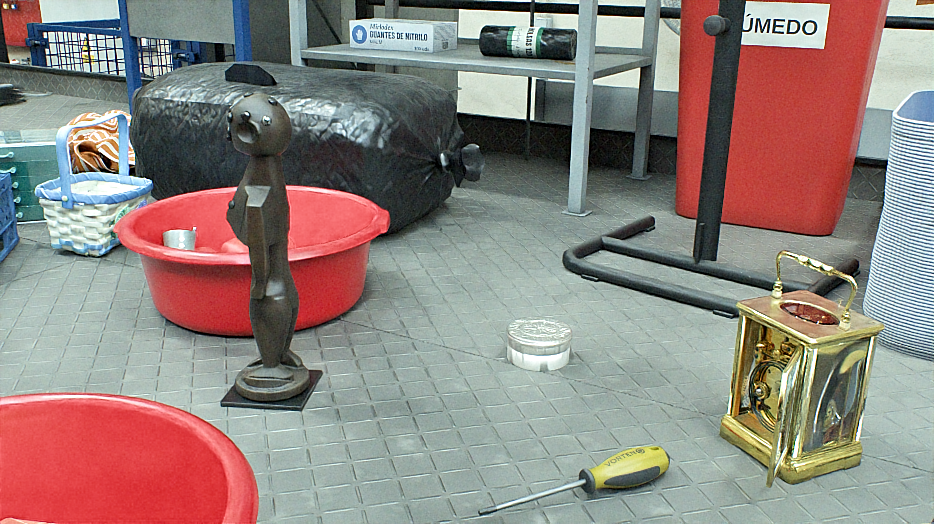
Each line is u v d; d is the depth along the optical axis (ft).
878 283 4.027
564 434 3.273
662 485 2.962
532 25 7.416
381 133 5.137
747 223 5.902
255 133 3.134
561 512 2.807
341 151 5.084
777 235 5.745
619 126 8.115
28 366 3.750
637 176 7.212
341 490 2.906
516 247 5.421
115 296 4.538
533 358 3.763
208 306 3.950
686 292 4.525
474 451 3.150
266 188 3.235
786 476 2.981
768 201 5.787
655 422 3.369
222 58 9.457
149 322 4.221
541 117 8.471
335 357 3.880
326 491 2.899
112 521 2.581
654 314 4.413
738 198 5.875
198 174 5.544
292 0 6.863
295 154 5.165
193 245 4.524
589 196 6.639
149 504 2.528
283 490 2.901
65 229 5.047
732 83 4.680
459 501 2.857
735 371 3.184
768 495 2.915
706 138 4.821
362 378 3.688
